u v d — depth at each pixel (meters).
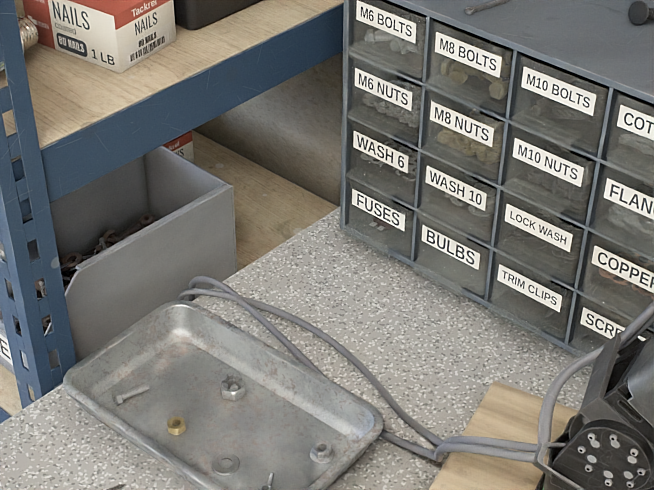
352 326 0.988
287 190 1.344
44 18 0.966
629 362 0.724
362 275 1.044
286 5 1.052
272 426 0.889
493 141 0.946
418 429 0.870
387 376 0.940
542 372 0.945
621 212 0.868
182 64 0.962
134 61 0.956
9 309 0.928
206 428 0.886
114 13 0.919
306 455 0.865
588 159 0.915
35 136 0.842
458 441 0.785
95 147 0.898
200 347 0.959
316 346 0.968
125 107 0.908
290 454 0.866
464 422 0.900
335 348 0.961
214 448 0.870
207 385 0.924
